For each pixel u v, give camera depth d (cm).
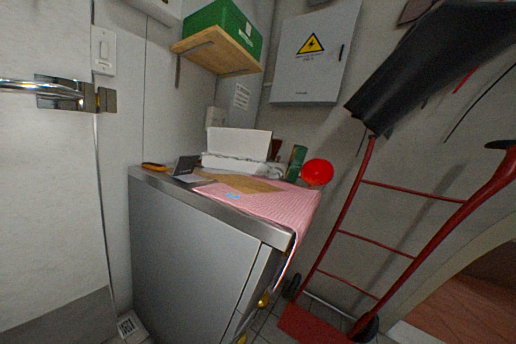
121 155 59.5
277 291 111.4
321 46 74.1
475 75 49.1
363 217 81.9
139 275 72.7
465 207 44.9
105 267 60.6
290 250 41.7
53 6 28.3
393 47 60.3
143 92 56.9
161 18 49.0
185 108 72.0
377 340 74.9
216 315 38.5
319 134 92.0
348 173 84.5
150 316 73.4
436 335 77.1
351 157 82.1
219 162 67.3
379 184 62.6
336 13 65.8
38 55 30.1
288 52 86.3
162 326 65.3
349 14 62.6
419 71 53.4
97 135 51.7
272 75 104.3
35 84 26.2
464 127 51.7
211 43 49.4
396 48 54.1
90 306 61.4
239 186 44.1
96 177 47.8
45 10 27.8
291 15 86.6
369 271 81.8
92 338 67.8
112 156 57.4
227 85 85.6
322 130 90.4
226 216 31.3
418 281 66.0
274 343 78.3
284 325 87.2
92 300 61.2
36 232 41.1
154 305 66.8
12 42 26.6
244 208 30.3
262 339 80.5
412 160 63.1
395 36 59.1
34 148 35.5
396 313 73.1
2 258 37.1
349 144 81.7
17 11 25.3
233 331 35.3
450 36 48.3
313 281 107.2
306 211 31.1
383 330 77.8
